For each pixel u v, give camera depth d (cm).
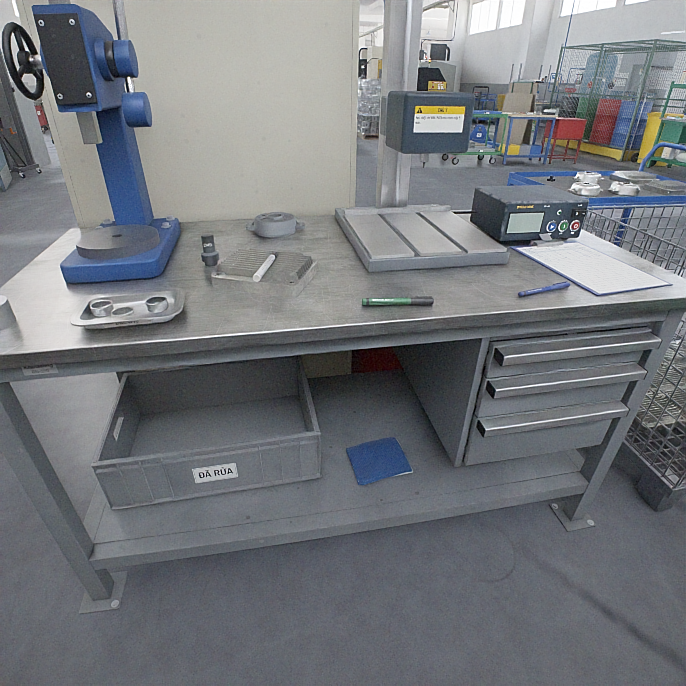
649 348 96.1
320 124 129.2
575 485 127.0
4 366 71.0
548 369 98.6
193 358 80.4
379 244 105.4
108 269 93.7
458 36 2191.9
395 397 162.6
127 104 86.8
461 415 106.8
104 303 82.7
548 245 116.2
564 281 96.9
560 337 95.3
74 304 85.6
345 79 123.9
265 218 123.2
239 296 88.9
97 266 92.9
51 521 96.1
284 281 89.0
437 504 121.5
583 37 1409.6
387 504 121.5
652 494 139.8
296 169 134.9
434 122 95.3
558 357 92.2
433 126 95.7
